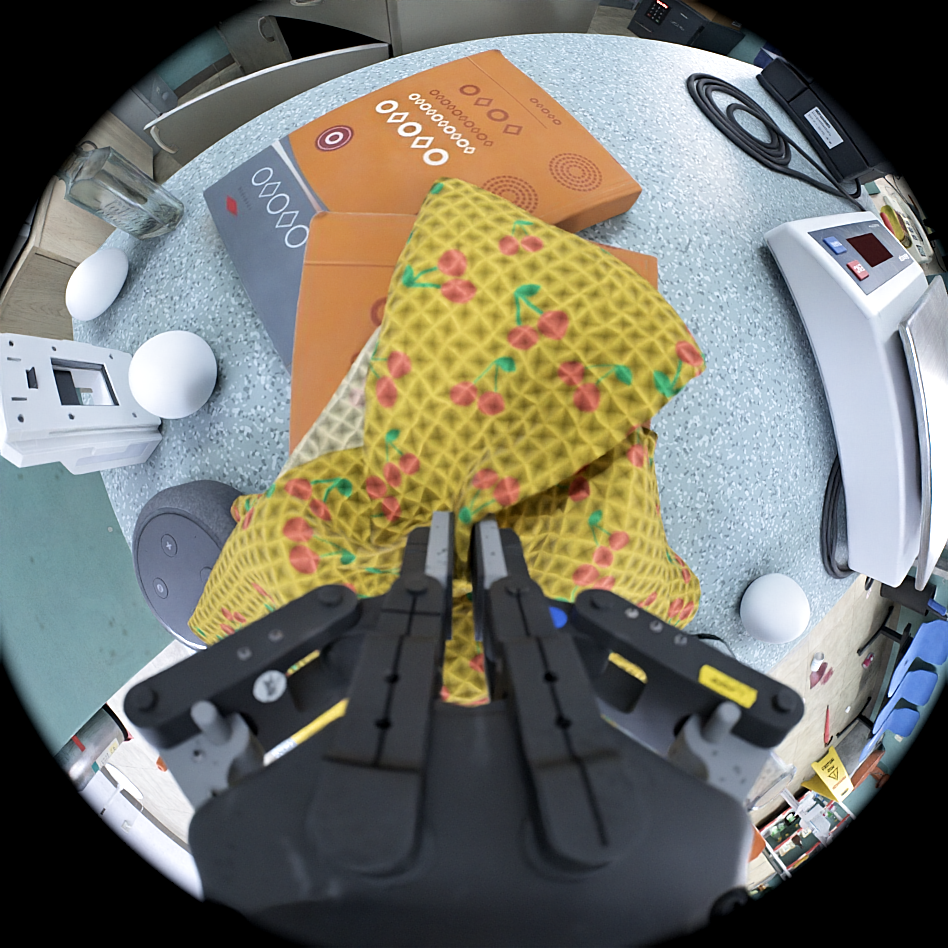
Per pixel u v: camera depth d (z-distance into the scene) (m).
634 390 0.106
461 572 0.116
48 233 0.294
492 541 0.107
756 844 0.604
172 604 0.157
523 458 0.114
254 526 0.112
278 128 0.169
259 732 0.055
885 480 0.160
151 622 0.864
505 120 0.157
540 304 0.116
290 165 0.152
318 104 0.168
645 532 0.127
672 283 0.199
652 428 0.208
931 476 0.114
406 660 0.057
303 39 0.701
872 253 0.142
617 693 0.077
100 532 0.794
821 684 1.391
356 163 0.155
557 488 0.139
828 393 0.198
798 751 1.486
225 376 0.188
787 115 0.184
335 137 0.151
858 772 1.137
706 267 0.200
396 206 0.160
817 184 0.190
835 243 0.145
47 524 0.559
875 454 0.166
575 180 0.164
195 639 0.159
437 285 0.114
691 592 0.168
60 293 0.462
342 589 0.081
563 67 0.175
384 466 0.126
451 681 0.118
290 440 0.144
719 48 0.700
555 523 0.136
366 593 0.127
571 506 0.133
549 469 0.110
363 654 0.057
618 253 0.145
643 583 0.133
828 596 0.237
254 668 0.055
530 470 0.112
